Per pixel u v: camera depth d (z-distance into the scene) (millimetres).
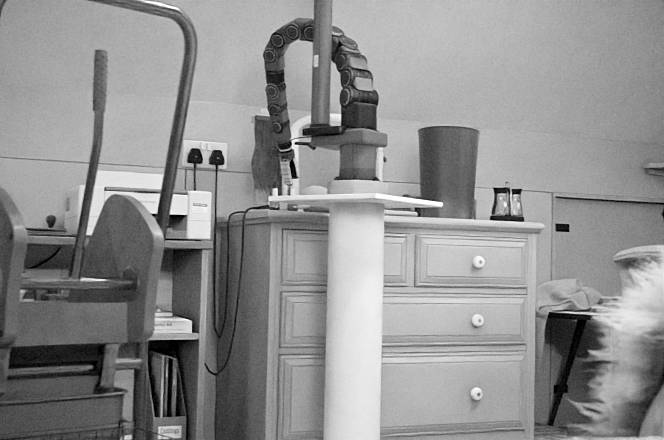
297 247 2722
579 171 3789
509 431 3002
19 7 2753
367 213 2471
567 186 3763
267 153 3069
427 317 2882
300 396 2708
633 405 836
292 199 2456
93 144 1353
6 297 1283
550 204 3727
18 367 1397
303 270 2727
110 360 1474
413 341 2868
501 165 3644
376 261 2482
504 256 3000
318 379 2732
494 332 2974
